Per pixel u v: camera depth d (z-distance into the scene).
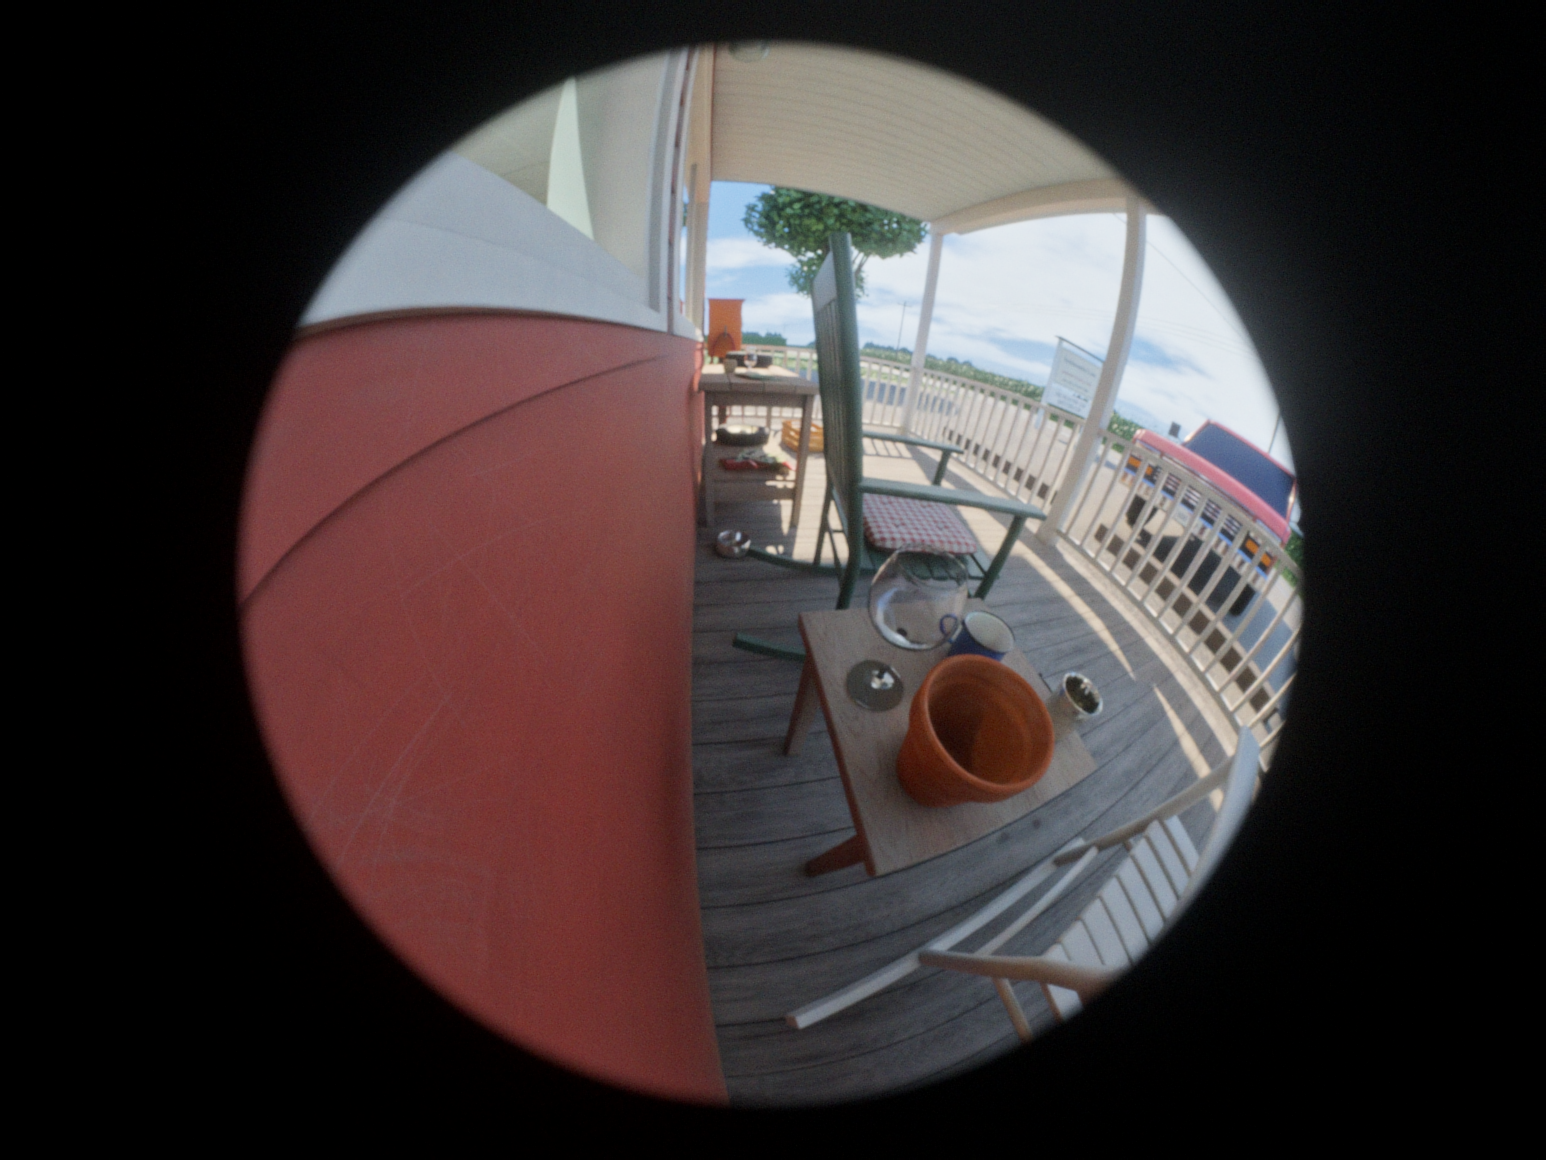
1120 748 0.755
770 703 0.960
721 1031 0.285
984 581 0.853
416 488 0.077
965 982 0.335
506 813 0.104
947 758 0.231
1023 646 1.175
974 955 0.280
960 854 0.598
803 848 0.637
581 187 0.251
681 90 0.215
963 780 0.218
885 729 0.397
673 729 0.586
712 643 1.128
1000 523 2.111
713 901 0.527
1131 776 0.660
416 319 0.054
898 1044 0.238
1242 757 0.137
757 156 1.496
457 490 0.099
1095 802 0.629
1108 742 0.785
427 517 0.083
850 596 0.883
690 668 1.016
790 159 1.524
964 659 0.318
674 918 0.320
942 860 0.593
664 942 0.242
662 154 0.263
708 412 1.366
